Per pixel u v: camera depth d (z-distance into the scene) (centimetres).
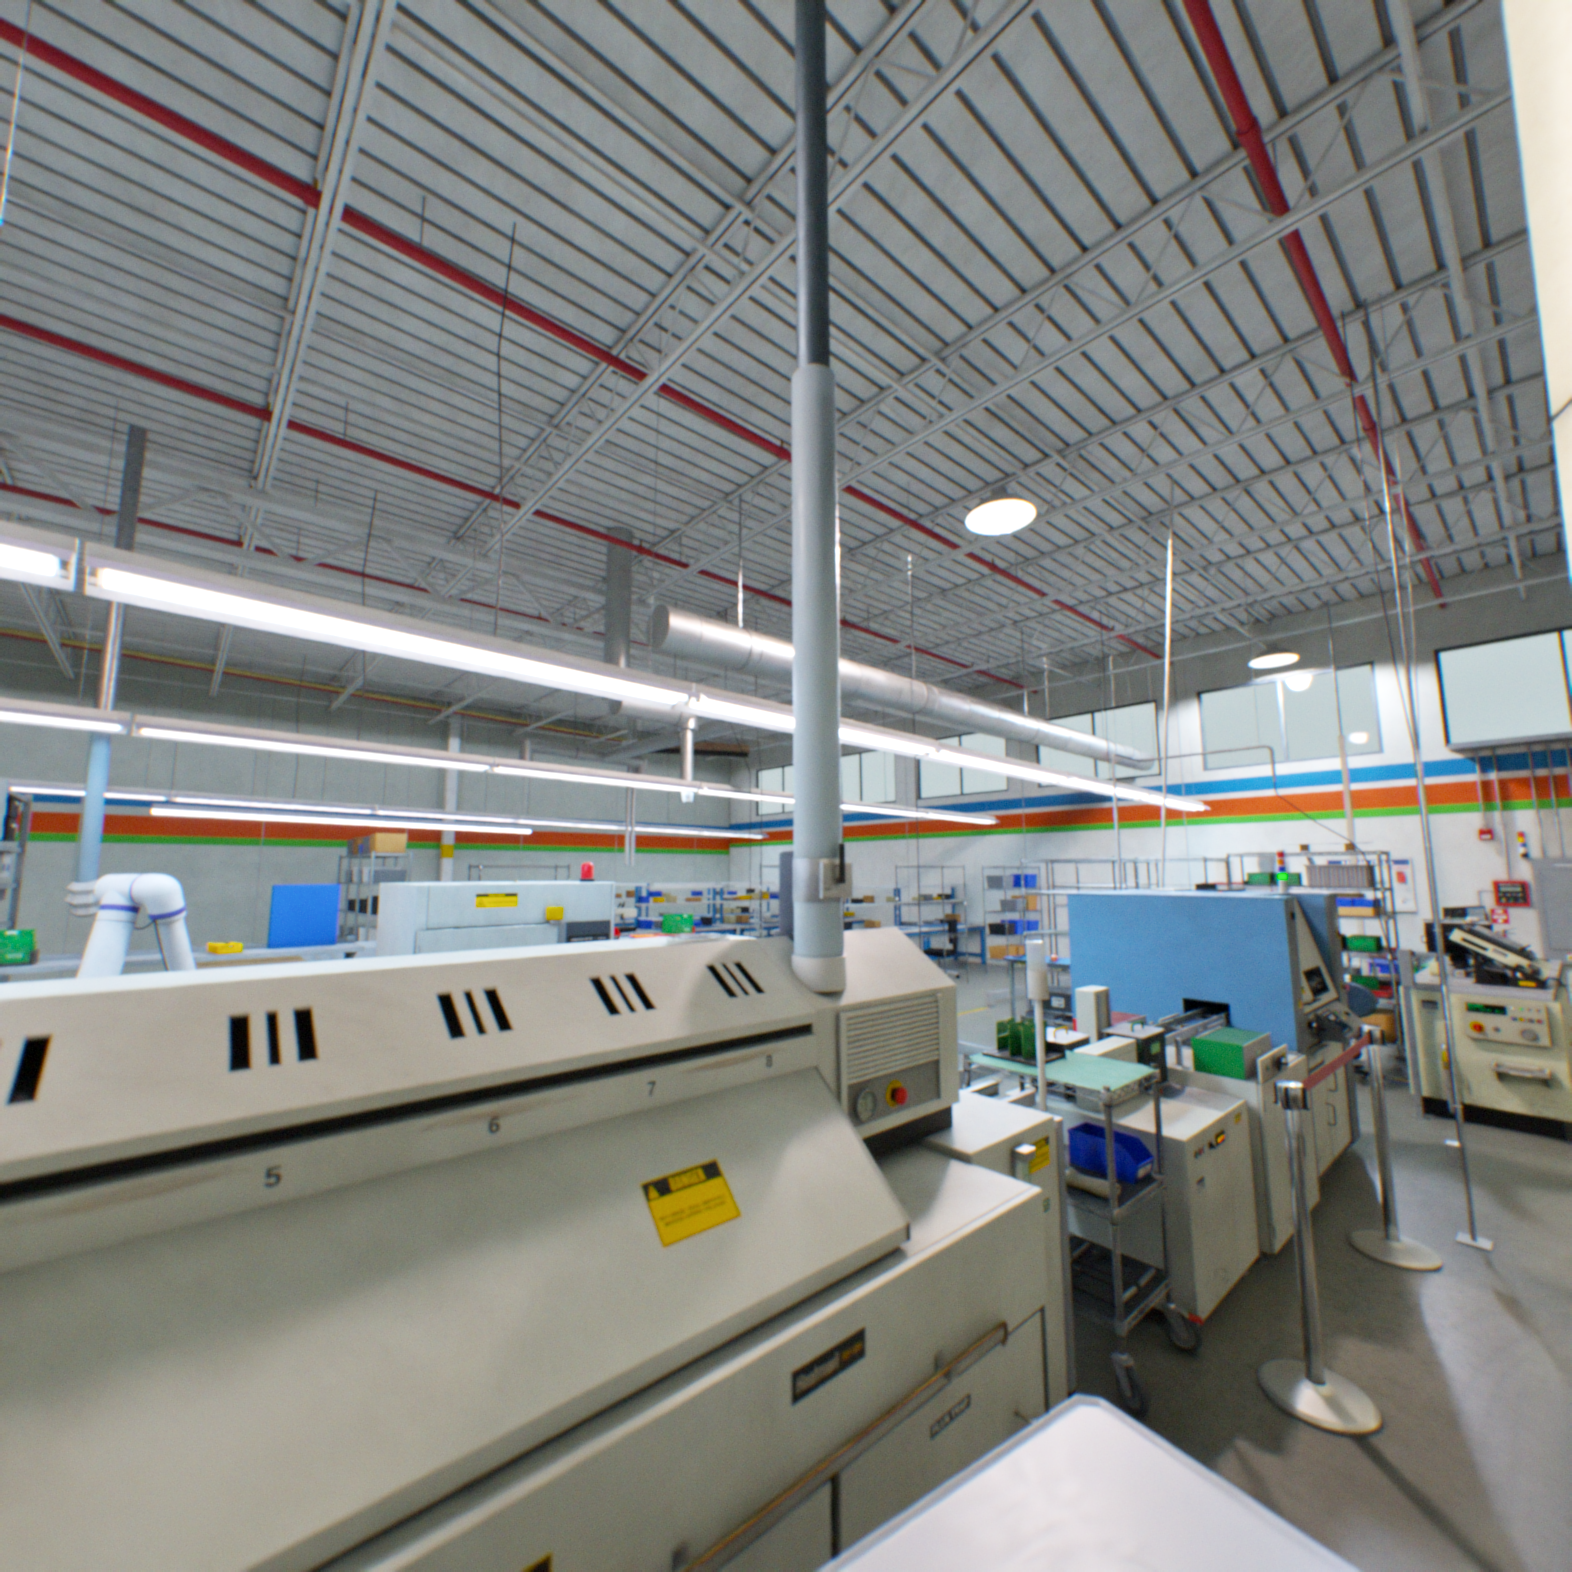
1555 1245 330.7
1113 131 362.1
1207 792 1092.9
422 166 375.5
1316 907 454.0
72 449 519.0
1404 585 927.5
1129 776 1187.6
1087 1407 102.3
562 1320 90.5
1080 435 607.8
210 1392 71.5
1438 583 832.9
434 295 459.2
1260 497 708.9
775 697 1511.0
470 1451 76.8
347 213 362.6
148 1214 79.0
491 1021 113.7
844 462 647.0
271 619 265.3
